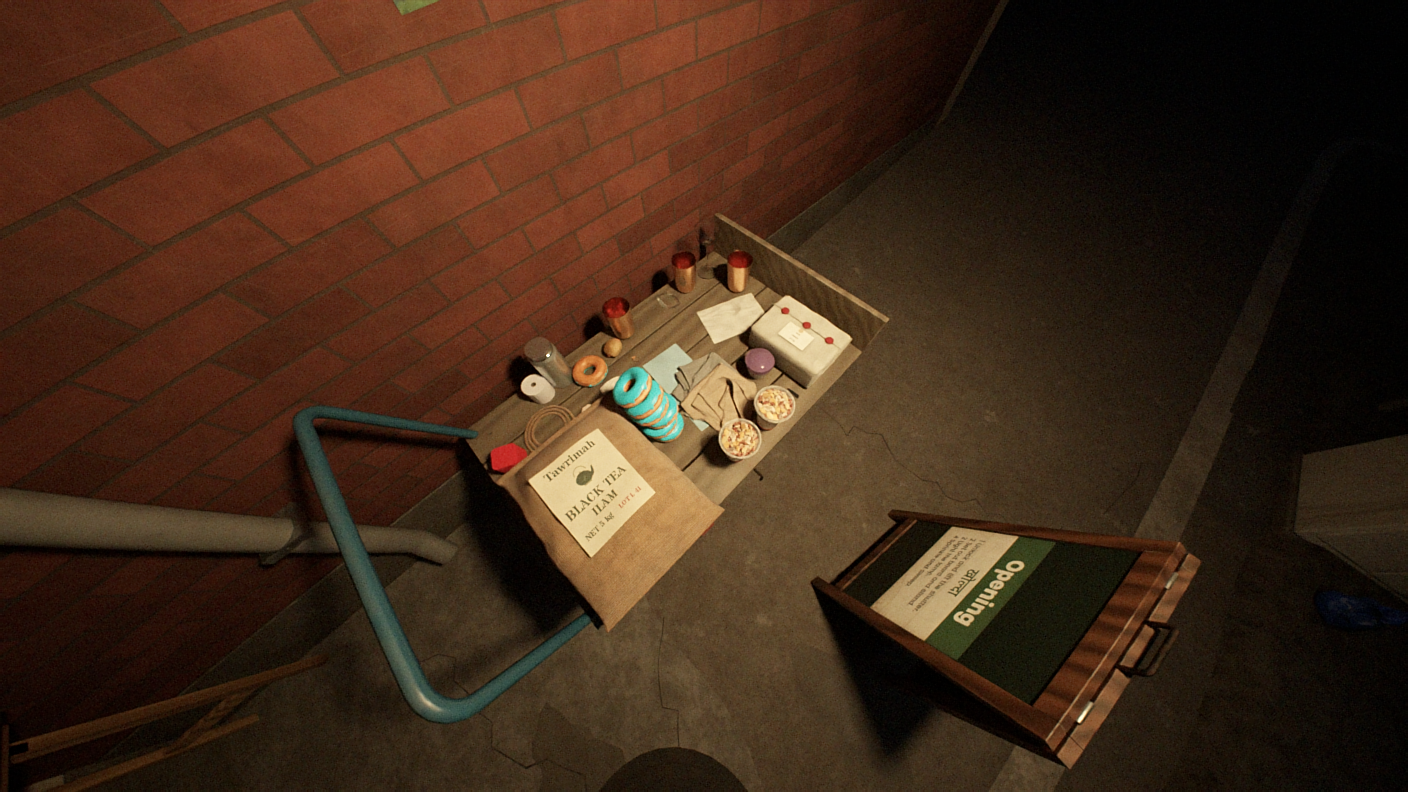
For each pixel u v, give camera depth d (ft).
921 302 5.482
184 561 2.025
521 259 2.489
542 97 1.900
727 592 3.805
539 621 3.694
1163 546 1.749
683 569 3.923
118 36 0.891
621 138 2.418
